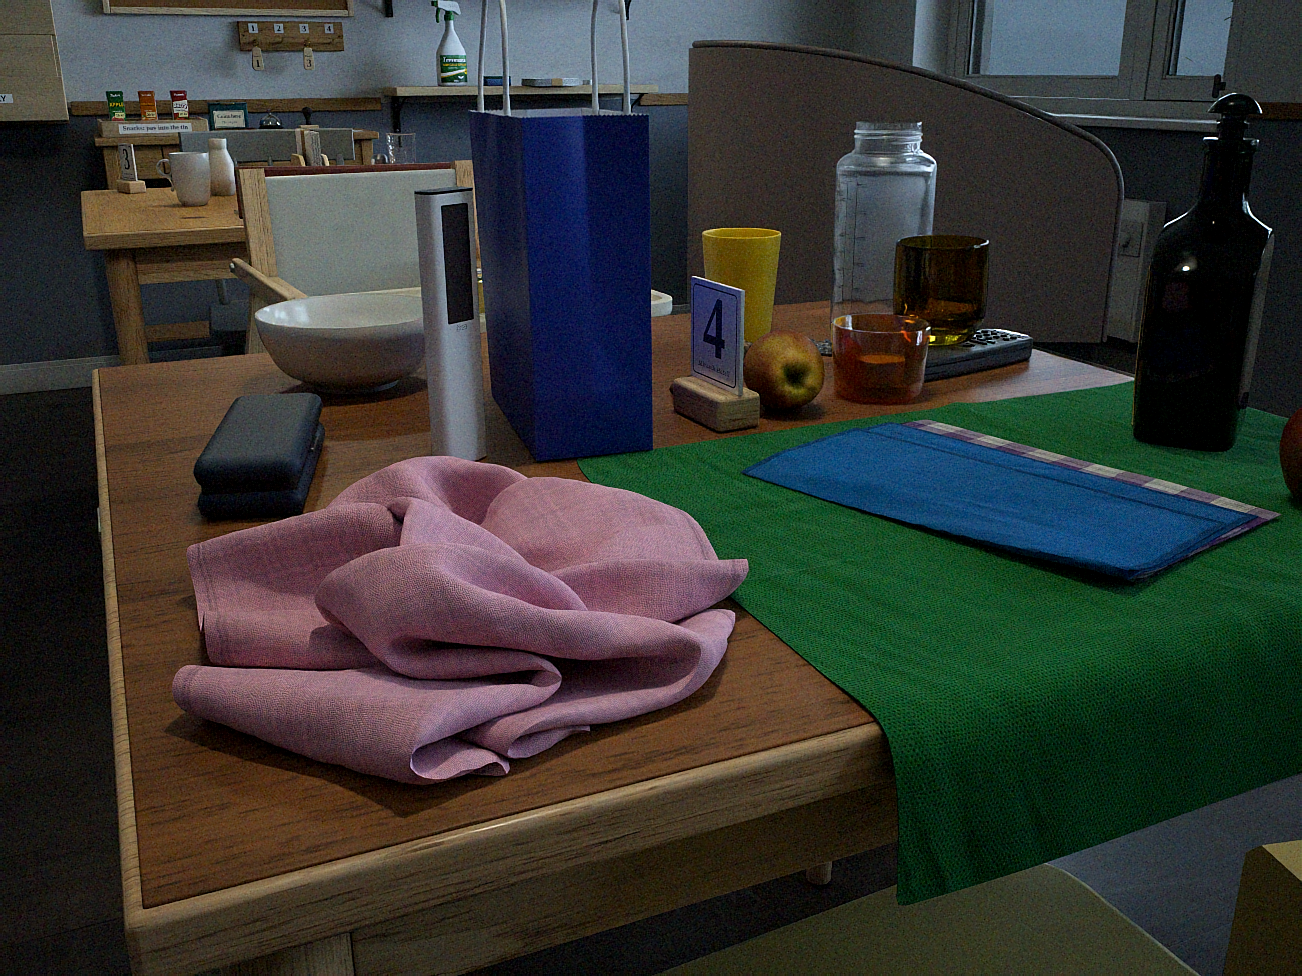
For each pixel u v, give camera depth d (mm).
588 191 758
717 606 582
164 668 524
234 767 450
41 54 3549
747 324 1123
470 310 767
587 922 494
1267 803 1702
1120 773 519
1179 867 1567
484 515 672
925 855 482
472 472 664
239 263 1595
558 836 426
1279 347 3212
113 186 3539
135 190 2530
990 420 874
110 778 1774
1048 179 1890
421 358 965
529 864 424
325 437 852
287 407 789
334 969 440
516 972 1390
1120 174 1888
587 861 434
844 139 1906
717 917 1478
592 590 549
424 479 653
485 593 478
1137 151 3555
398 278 1737
